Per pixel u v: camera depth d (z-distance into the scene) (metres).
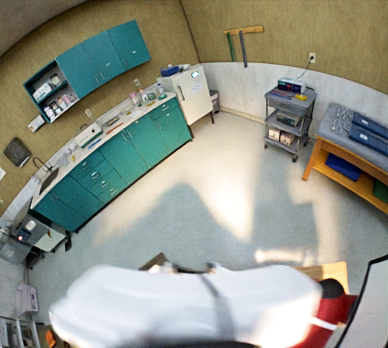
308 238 1.060
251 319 0.053
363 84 0.760
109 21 1.276
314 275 0.435
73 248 1.647
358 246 0.770
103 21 1.229
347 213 1.021
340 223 1.000
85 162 1.539
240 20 1.334
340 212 1.065
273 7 0.934
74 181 1.526
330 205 1.160
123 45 1.383
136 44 1.468
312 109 1.349
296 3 0.734
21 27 0.487
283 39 1.159
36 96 1.031
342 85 0.966
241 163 1.915
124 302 0.071
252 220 1.381
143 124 1.828
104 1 1.049
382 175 0.617
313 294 0.056
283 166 1.683
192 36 2.098
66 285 1.222
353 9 0.373
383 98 0.631
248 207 1.489
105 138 1.571
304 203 1.296
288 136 1.545
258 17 1.150
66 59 1.056
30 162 1.415
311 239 1.042
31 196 1.442
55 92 1.326
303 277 0.080
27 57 0.835
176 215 1.668
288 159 1.725
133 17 1.423
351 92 0.920
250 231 1.312
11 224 1.245
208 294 0.087
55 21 0.829
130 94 1.970
